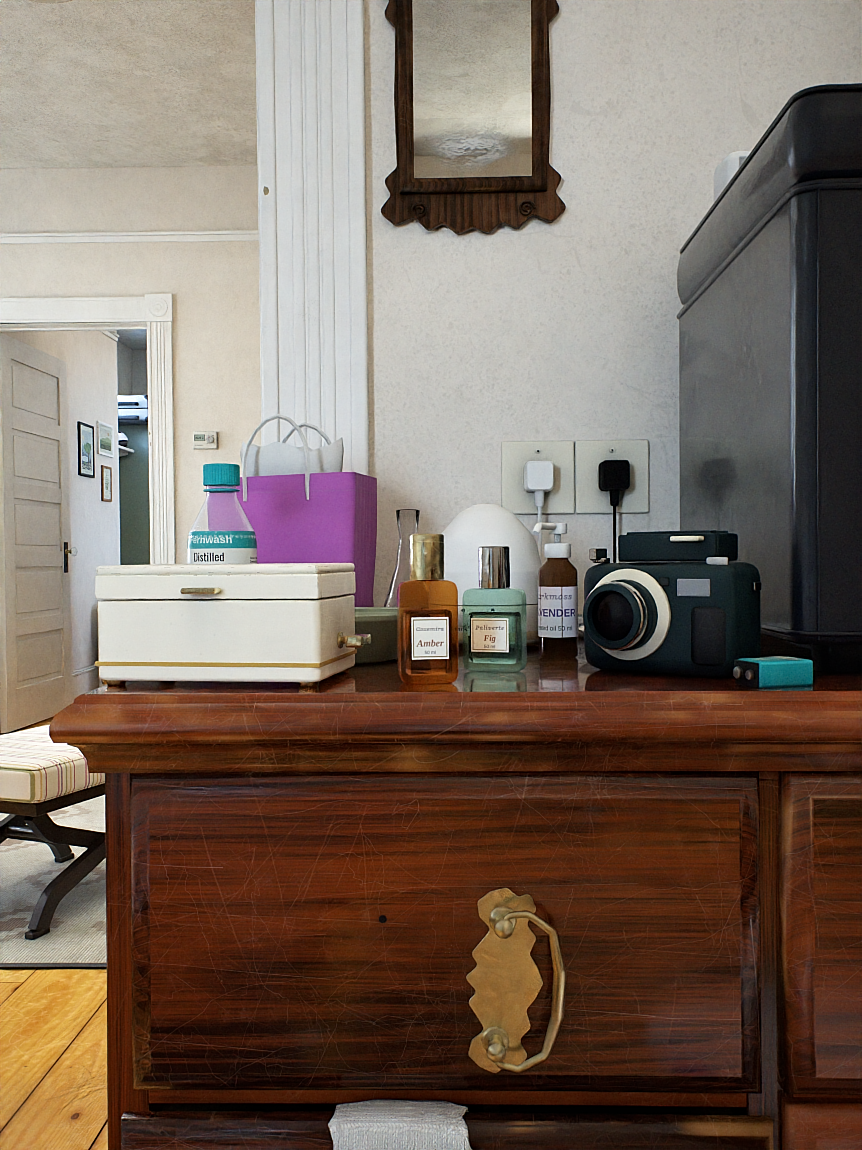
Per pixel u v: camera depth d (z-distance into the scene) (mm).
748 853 664
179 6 3646
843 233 723
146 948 676
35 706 5659
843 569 727
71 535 6559
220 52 3973
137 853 676
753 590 739
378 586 1212
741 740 649
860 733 645
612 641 740
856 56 1187
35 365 5694
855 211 723
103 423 7120
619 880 664
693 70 1192
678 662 735
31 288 5142
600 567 777
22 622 5511
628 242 1197
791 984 669
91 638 6899
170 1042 674
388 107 1202
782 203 751
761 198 806
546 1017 667
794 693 658
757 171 809
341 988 671
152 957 674
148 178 5116
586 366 1201
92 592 6924
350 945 670
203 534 880
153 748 671
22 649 5523
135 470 8790
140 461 8787
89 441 6865
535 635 975
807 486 730
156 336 5109
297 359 1191
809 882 663
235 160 5039
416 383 1207
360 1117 653
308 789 671
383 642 836
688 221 1195
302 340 1191
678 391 1199
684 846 663
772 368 781
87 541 6840
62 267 5136
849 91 723
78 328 5209
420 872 668
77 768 2552
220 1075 675
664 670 745
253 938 672
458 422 1206
